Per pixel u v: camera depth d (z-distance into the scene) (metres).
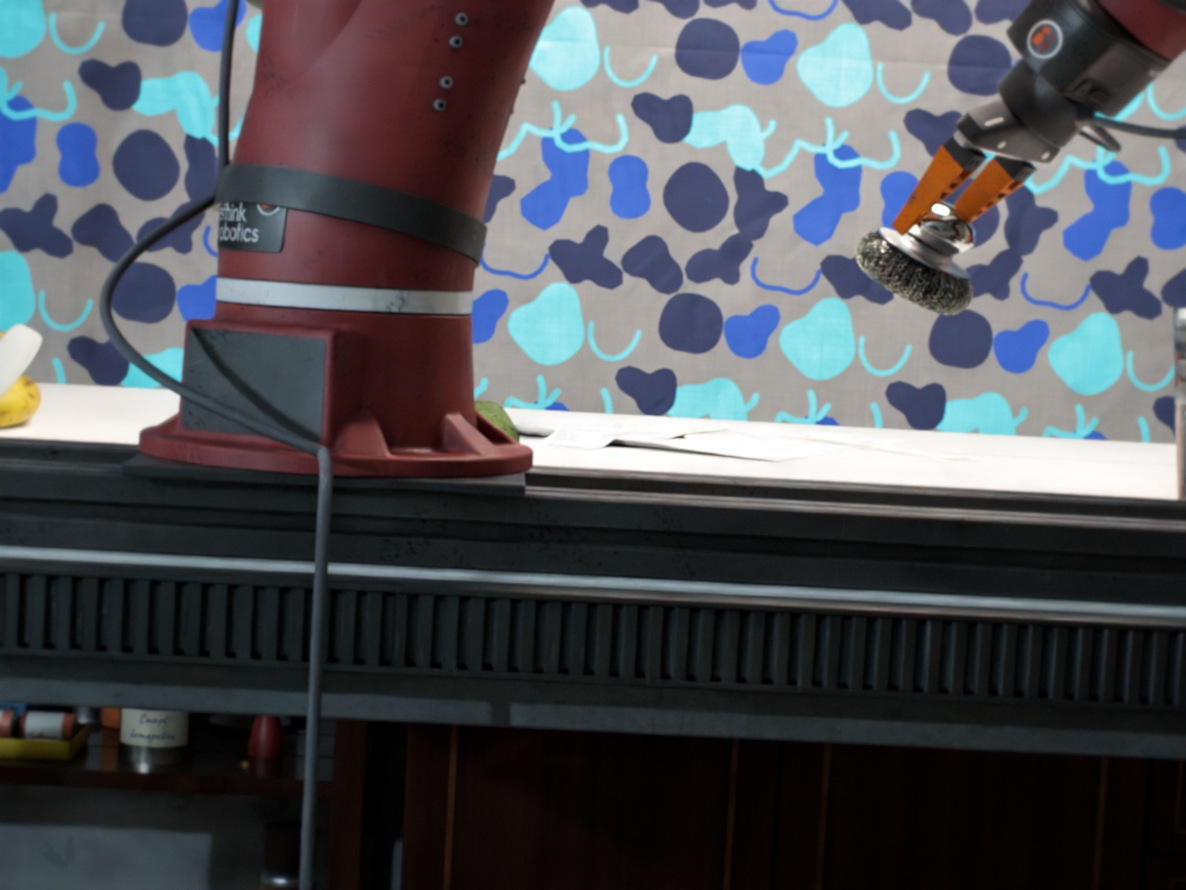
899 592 1.225
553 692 1.219
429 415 1.238
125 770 2.629
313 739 1.145
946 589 1.224
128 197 2.413
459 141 1.230
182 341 2.427
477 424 1.298
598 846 2.579
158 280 2.421
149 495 1.205
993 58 2.435
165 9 2.399
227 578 1.167
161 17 2.400
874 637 1.185
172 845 3.013
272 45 1.234
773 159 2.435
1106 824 2.597
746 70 2.426
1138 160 2.449
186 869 3.017
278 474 1.191
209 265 2.422
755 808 2.581
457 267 1.250
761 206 2.438
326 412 1.201
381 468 1.191
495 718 1.219
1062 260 2.454
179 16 2.400
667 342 2.446
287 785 2.631
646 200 2.433
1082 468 2.095
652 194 2.433
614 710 1.221
